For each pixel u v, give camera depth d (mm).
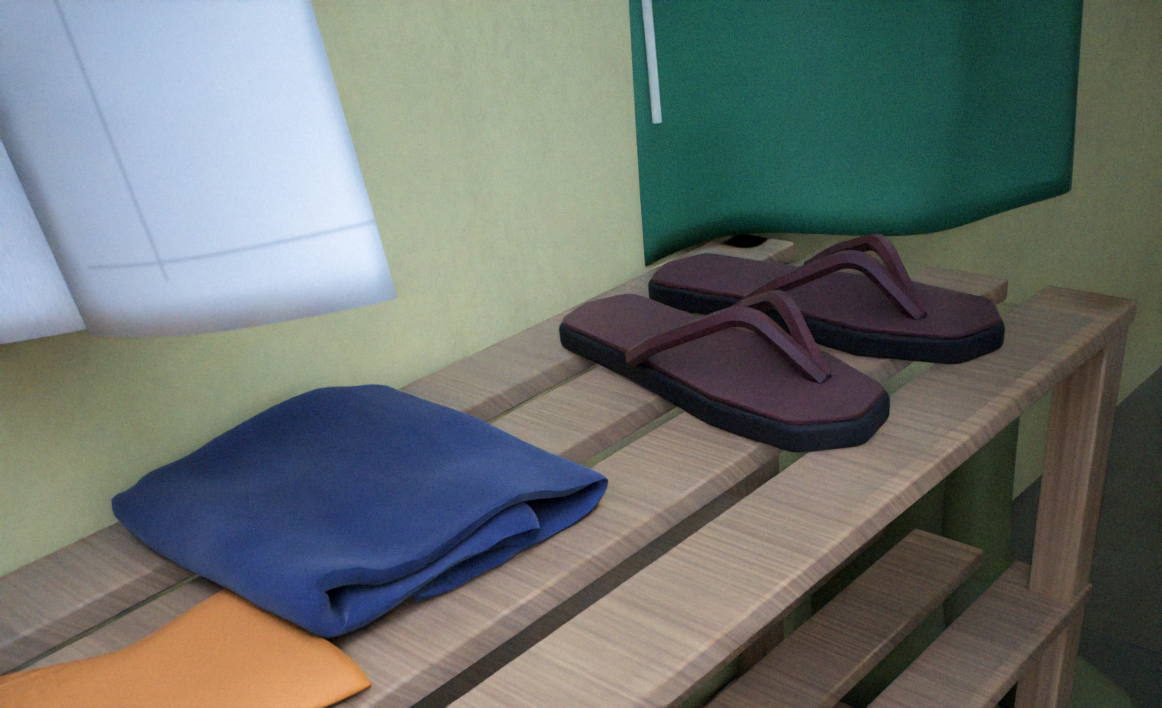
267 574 442
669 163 767
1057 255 1307
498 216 678
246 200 362
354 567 436
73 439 532
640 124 740
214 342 569
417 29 598
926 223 804
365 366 641
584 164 717
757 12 748
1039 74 806
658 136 753
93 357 526
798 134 789
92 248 381
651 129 747
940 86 753
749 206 814
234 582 452
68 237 383
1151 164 1435
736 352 611
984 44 762
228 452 555
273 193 361
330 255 371
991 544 1065
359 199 368
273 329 591
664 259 802
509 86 654
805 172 800
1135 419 1594
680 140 764
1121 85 1290
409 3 590
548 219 709
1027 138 823
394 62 594
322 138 357
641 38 716
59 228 383
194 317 385
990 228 1161
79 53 341
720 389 575
